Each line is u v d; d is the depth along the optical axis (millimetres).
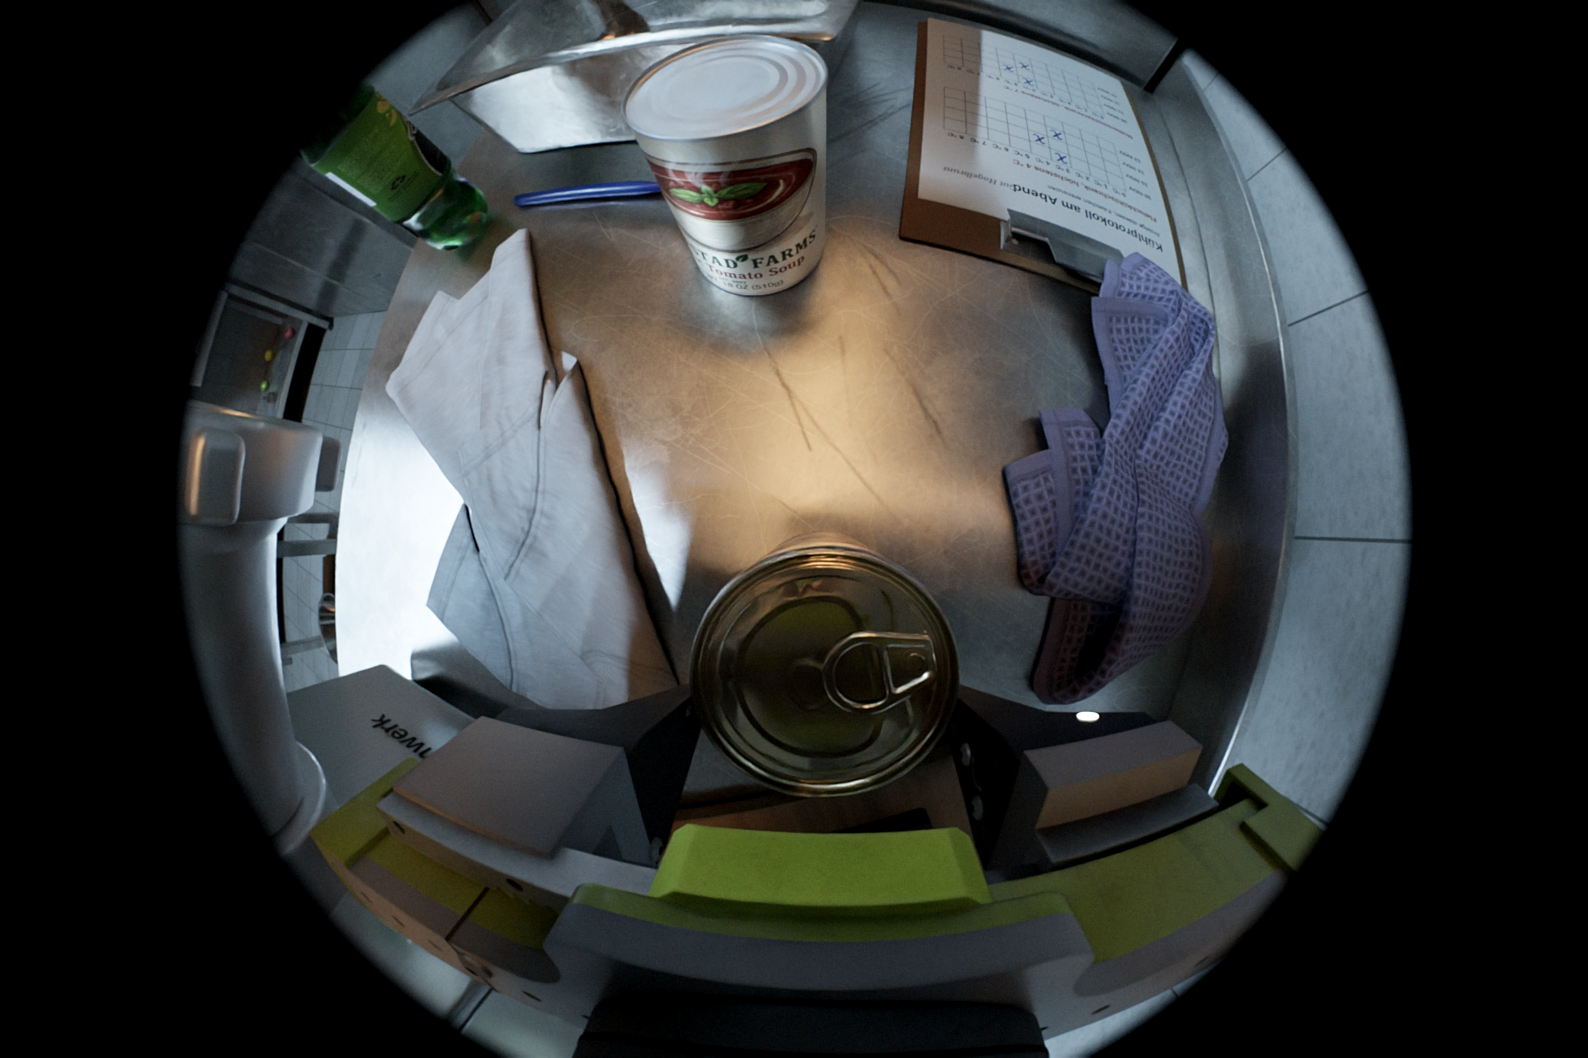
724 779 213
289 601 1277
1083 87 196
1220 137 135
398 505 229
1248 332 163
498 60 159
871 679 103
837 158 212
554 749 63
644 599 208
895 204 210
